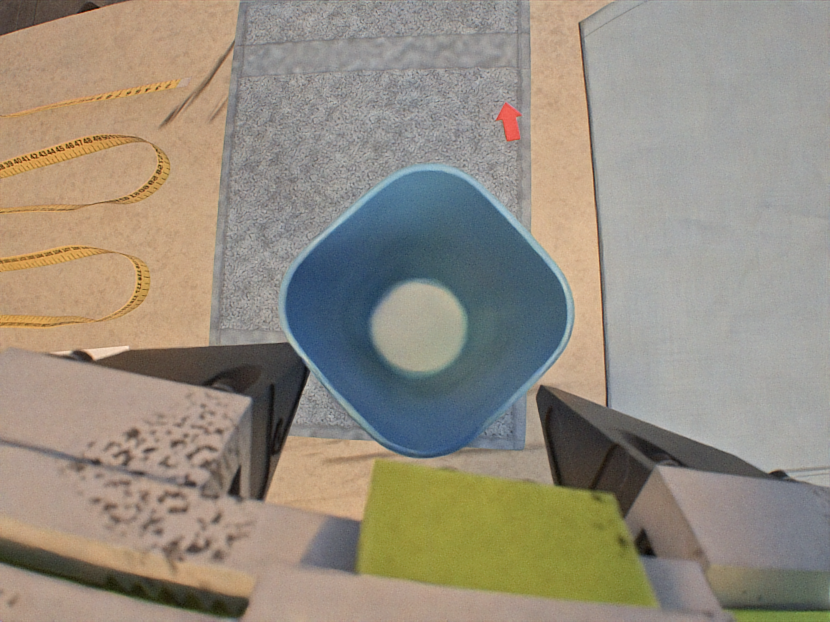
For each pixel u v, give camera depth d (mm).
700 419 321
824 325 313
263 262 368
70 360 73
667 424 324
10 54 424
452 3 363
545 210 348
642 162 338
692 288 327
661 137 337
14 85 420
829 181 318
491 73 355
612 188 340
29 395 64
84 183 400
